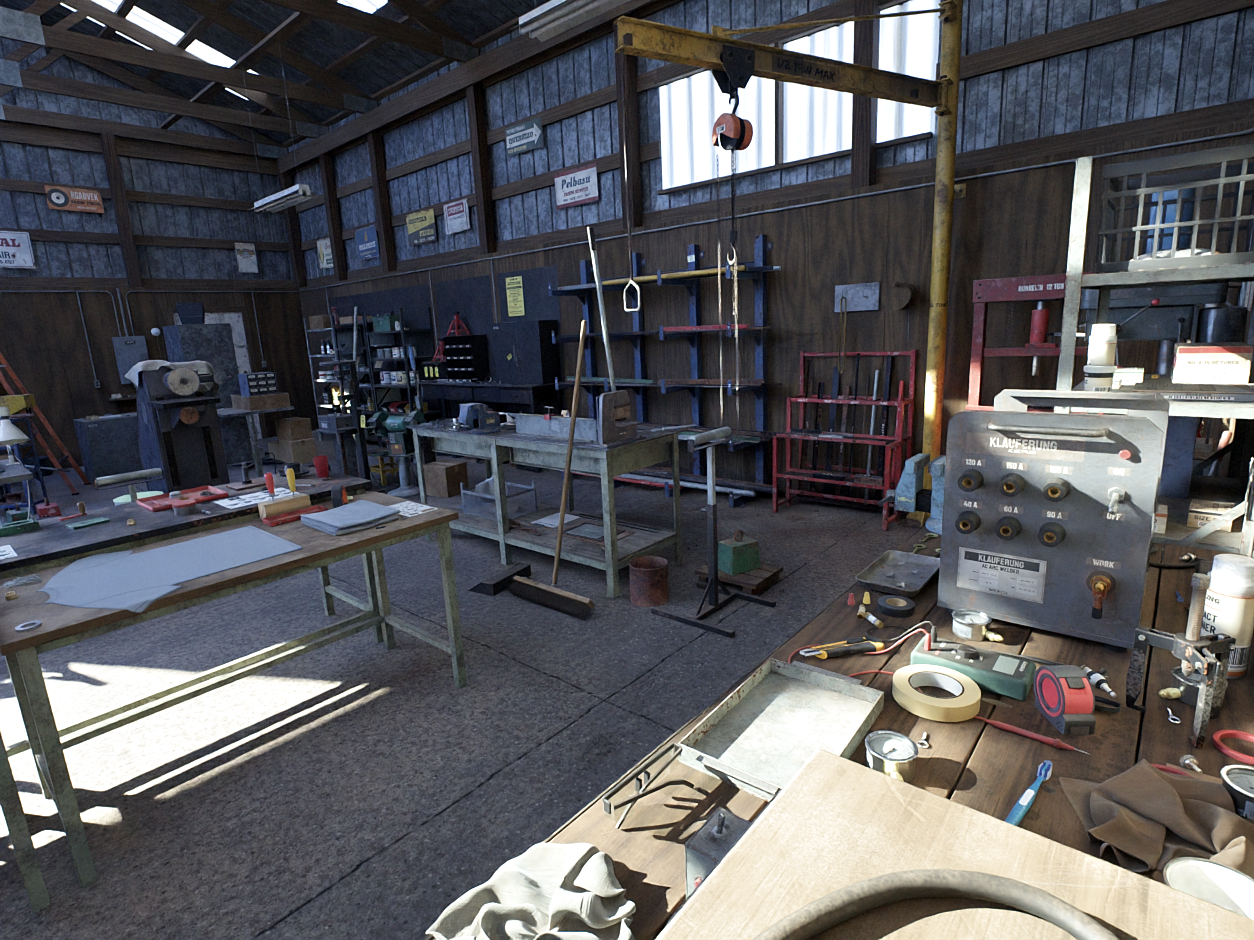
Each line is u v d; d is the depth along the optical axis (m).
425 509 2.784
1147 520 1.098
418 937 1.680
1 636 1.726
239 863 1.949
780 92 5.163
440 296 8.403
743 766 0.925
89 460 7.618
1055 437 1.163
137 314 9.332
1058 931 0.196
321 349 10.103
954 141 4.170
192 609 3.875
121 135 9.026
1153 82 3.774
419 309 8.768
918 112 4.606
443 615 3.619
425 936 1.682
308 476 3.350
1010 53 4.161
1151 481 1.084
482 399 7.519
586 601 3.462
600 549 3.768
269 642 3.396
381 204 8.940
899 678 1.081
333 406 6.746
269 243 10.706
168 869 1.938
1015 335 4.319
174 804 2.216
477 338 7.845
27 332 8.454
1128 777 0.813
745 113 5.447
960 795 0.852
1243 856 0.683
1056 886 0.212
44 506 5.507
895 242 4.697
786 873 0.223
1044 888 0.211
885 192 4.660
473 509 4.924
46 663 3.281
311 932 1.708
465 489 4.851
